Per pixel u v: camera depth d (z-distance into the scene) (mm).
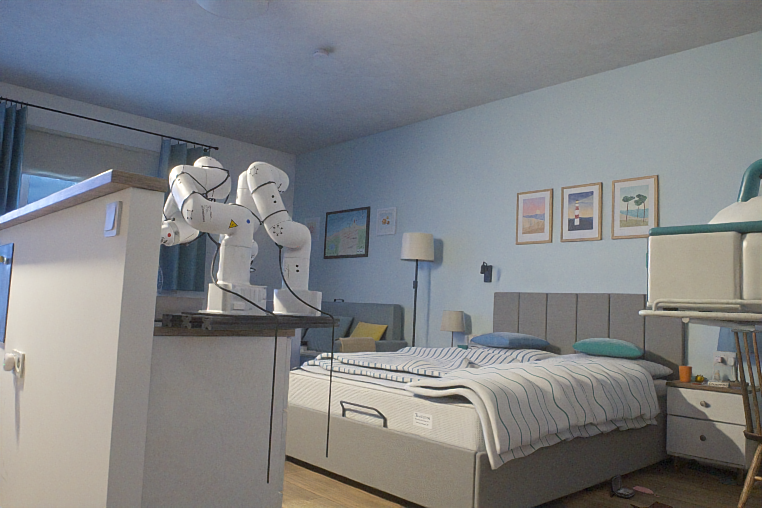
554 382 2625
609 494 2912
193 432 1464
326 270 6541
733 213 1075
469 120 5235
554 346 4357
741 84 3631
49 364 1721
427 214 5501
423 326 5405
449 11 3569
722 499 2886
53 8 3727
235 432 1543
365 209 6120
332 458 2916
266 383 1612
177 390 1440
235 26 3892
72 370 1552
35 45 4303
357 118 5695
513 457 2347
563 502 2759
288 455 3192
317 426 3027
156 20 3848
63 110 5424
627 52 3987
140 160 5863
